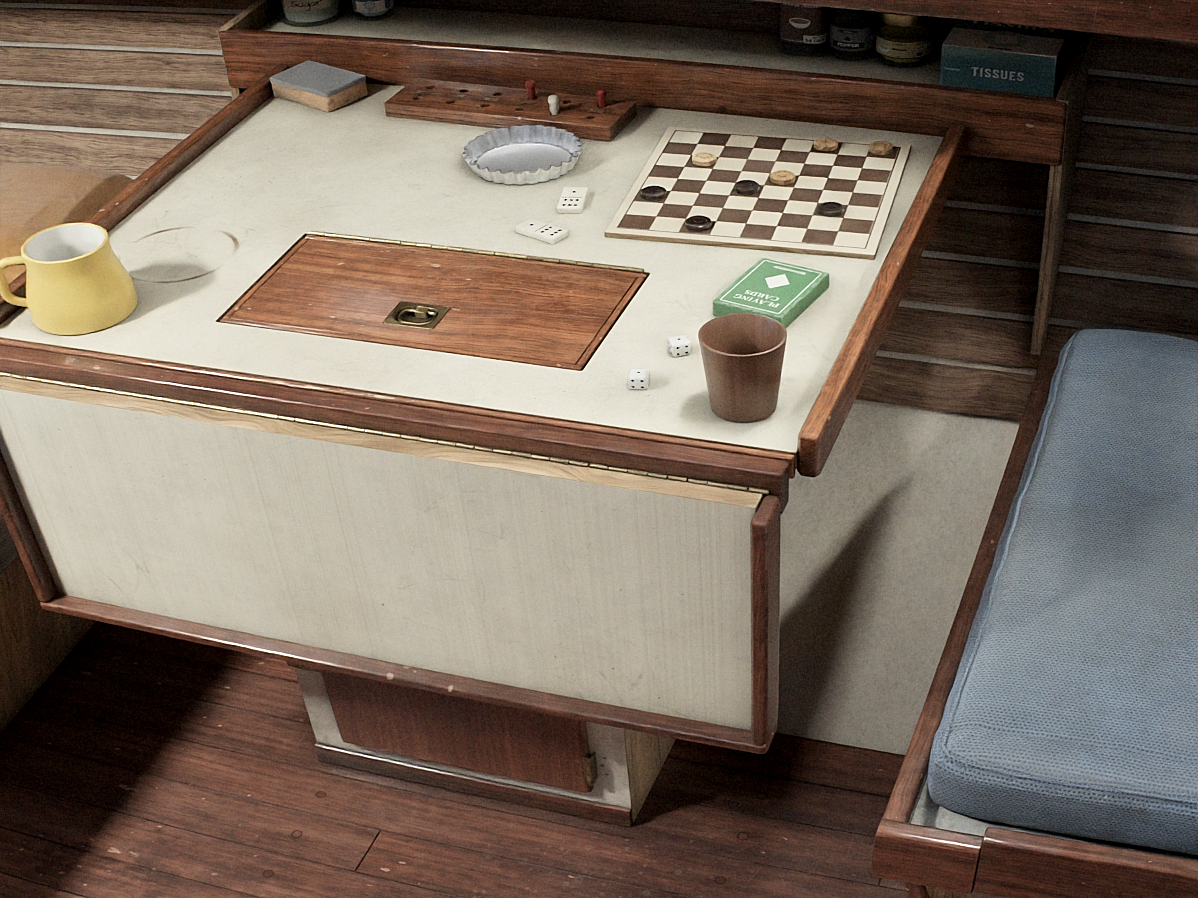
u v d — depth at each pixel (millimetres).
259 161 1918
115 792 2061
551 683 1657
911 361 2125
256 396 1545
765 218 1736
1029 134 1854
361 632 1696
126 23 2330
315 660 1724
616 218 1751
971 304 2095
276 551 1650
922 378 2121
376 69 2063
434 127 1961
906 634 2089
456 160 1890
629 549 1494
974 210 2083
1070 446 1768
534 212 1786
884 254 1683
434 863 1952
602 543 1499
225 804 2039
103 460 1639
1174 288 2026
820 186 1785
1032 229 2064
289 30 2154
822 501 2142
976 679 1514
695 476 1442
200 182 1886
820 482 2147
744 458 1432
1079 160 2036
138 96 2366
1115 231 2037
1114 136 2013
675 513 1447
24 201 2119
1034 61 1849
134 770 2091
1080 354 1903
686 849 1952
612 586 1534
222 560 1687
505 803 2023
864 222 1721
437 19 2151
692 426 1472
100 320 1639
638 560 1500
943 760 1456
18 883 1944
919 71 1957
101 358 1613
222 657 2251
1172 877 1388
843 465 2144
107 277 1629
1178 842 1415
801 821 1975
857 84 1879
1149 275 2032
